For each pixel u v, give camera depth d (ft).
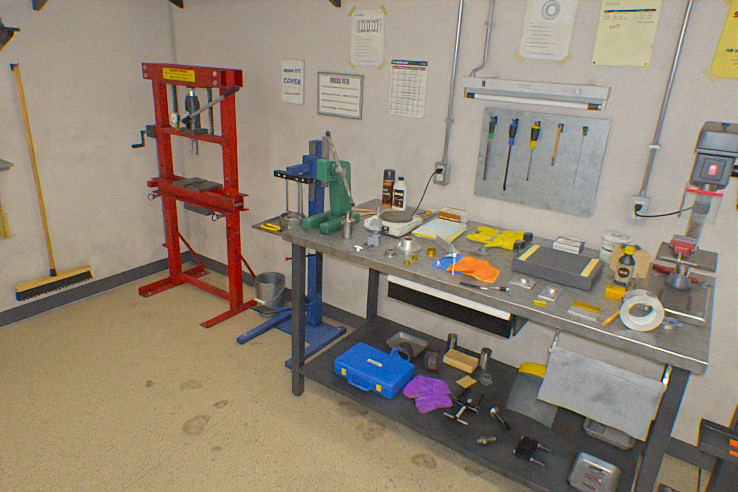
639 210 6.834
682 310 5.519
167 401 8.306
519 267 6.519
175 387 8.653
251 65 10.556
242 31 10.453
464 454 6.815
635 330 5.264
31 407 8.016
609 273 6.672
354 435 7.776
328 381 8.053
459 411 7.410
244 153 11.374
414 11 8.201
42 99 9.803
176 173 12.688
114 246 11.777
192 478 6.859
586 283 6.081
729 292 6.707
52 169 10.257
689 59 6.303
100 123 10.832
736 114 6.179
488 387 8.106
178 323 10.634
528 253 6.719
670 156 6.689
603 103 6.541
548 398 5.543
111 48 10.648
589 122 7.086
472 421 7.329
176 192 11.188
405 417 7.341
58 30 9.746
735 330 6.781
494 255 7.084
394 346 8.931
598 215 7.398
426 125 8.609
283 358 9.617
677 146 6.615
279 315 10.926
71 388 8.497
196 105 10.229
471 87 7.436
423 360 8.736
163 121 10.933
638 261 6.500
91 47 10.315
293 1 9.520
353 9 8.826
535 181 7.733
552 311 5.576
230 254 10.717
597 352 7.936
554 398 5.500
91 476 6.809
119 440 7.446
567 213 7.584
